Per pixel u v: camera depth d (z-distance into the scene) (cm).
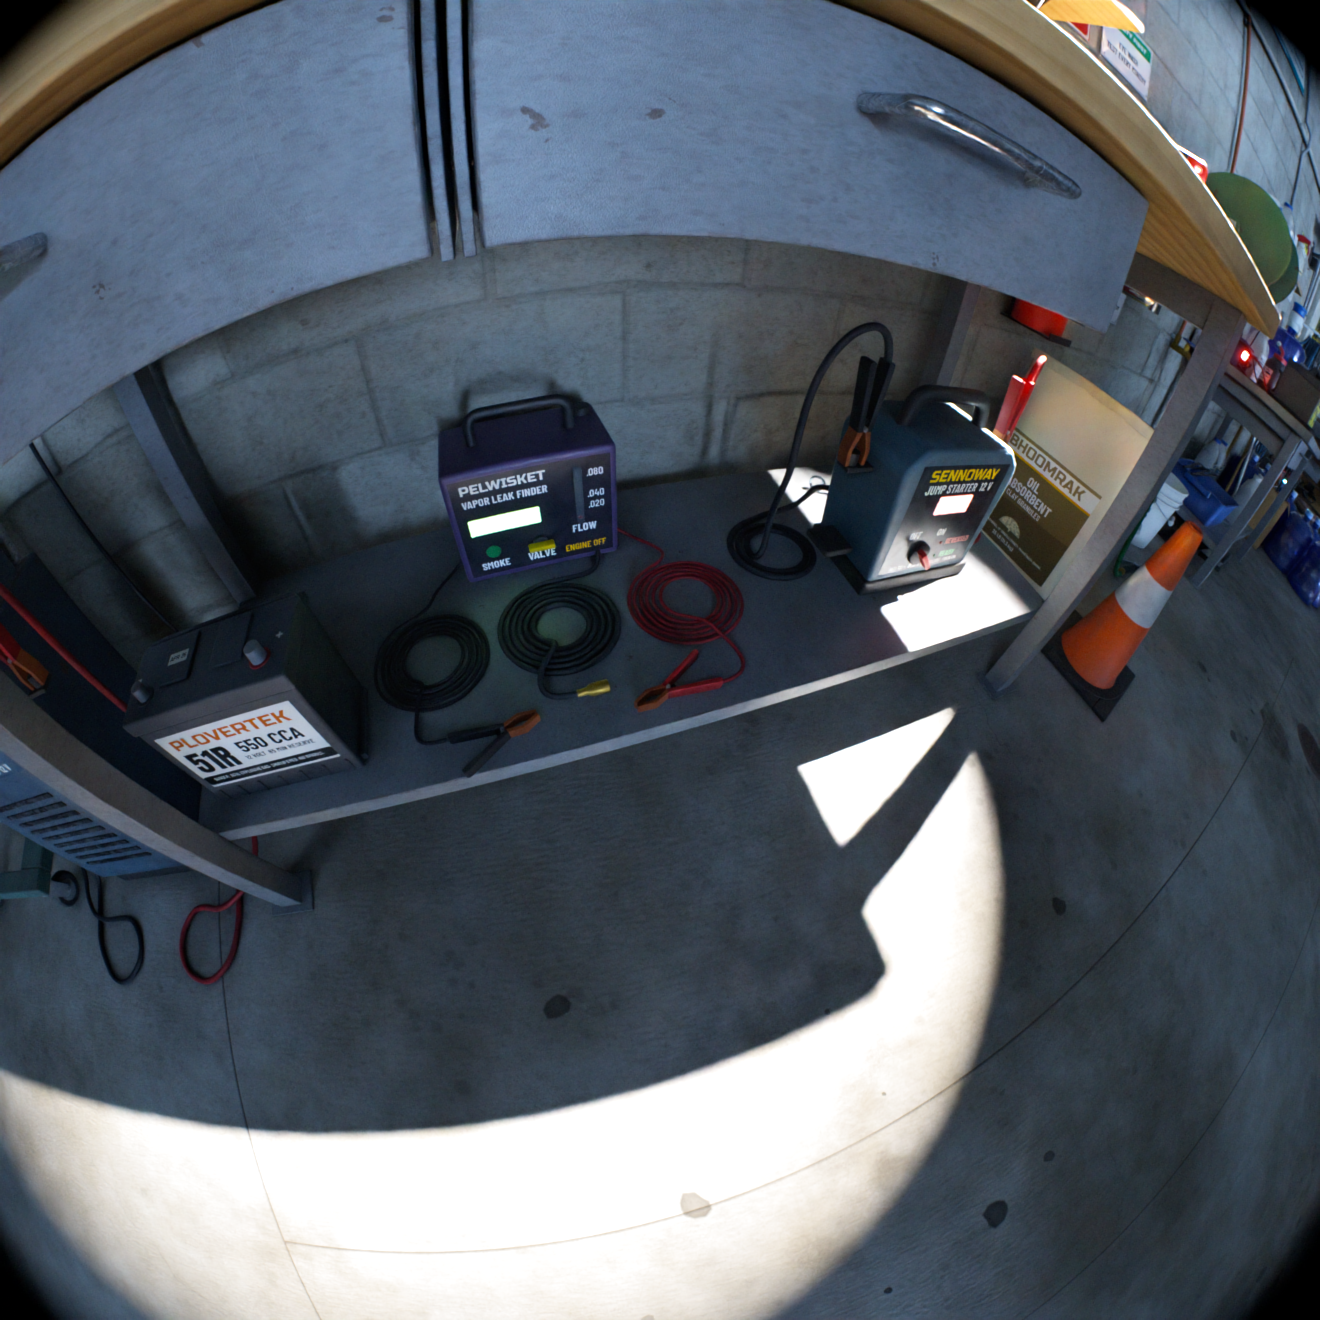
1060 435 85.1
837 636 69.7
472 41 7.3
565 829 74.0
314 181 9.6
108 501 50.6
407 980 58.3
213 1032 46.5
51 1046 30.2
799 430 59.0
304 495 70.3
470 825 73.5
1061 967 57.5
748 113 11.9
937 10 5.4
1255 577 141.3
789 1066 53.3
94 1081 31.0
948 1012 56.1
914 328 79.5
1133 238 16.6
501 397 71.3
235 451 58.5
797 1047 55.0
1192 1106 32.3
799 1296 29.6
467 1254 33.2
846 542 73.0
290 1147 38.4
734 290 67.3
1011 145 10.2
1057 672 95.3
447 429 72.3
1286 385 58.3
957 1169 40.0
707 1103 50.4
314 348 53.2
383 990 56.9
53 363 8.1
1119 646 83.2
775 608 72.5
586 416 68.0
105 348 9.5
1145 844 68.9
